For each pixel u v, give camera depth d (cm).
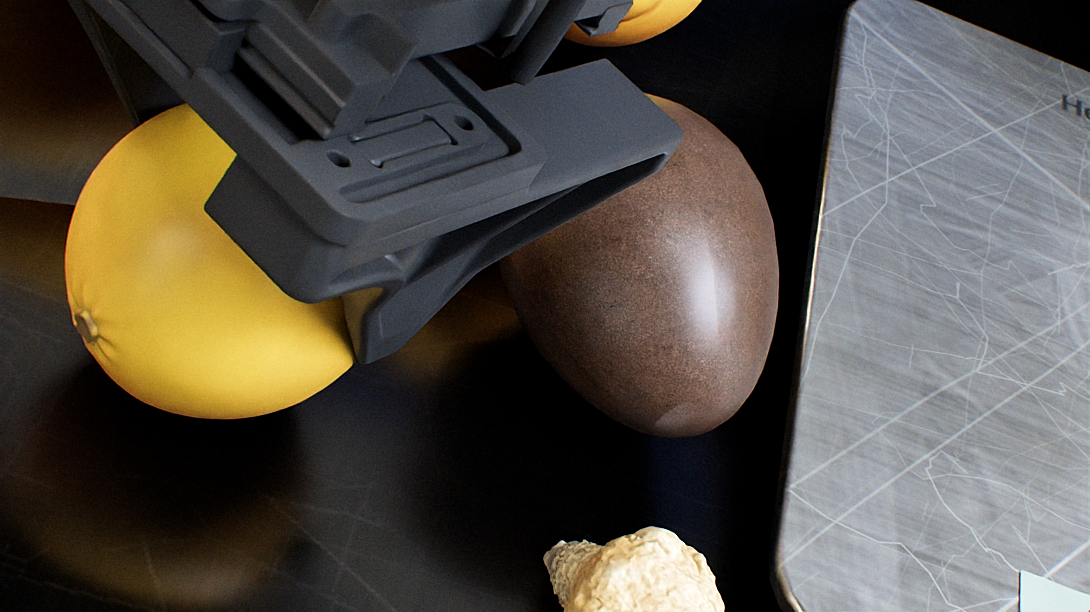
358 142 27.1
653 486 42.2
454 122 28.9
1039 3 59.4
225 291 35.2
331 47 26.2
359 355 37.1
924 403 44.0
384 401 41.2
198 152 35.6
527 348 43.5
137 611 36.1
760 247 40.4
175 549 37.2
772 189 49.7
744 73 52.3
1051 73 54.0
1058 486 43.7
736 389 40.0
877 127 49.8
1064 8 59.7
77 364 39.1
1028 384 45.6
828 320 44.6
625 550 37.2
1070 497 43.6
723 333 39.5
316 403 40.5
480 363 42.7
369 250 26.6
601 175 32.1
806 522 40.5
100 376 39.1
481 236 33.9
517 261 40.8
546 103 32.2
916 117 50.6
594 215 39.5
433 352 42.5
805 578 39.6
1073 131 52.6
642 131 33.3
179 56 26.6
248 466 39.0
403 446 40.6
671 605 36.7
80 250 36.1
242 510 38.3
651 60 51.4
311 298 26.6
